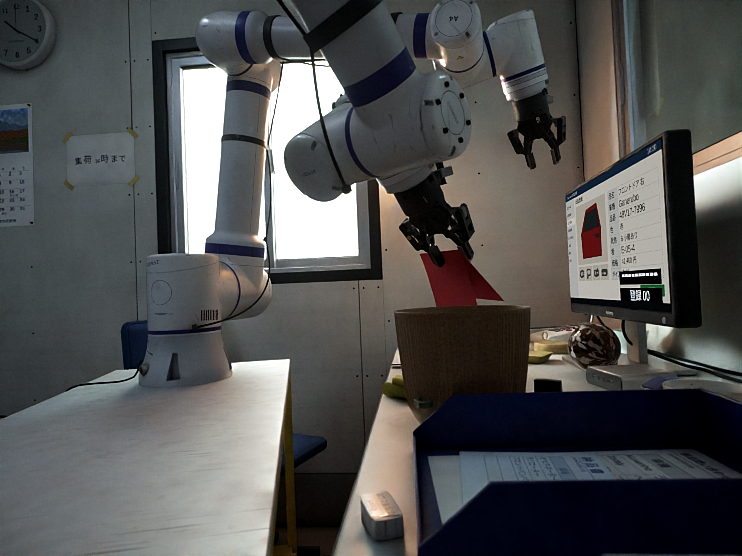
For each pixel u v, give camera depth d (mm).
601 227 1076
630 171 922
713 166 1009
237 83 1199
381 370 1806
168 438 624
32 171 1948
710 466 472
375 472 503
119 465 530
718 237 997
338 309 1825
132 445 600
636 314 925
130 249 1904
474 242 1785
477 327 571
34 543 365
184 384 981
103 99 1928
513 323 586
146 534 372
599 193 1079
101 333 1908
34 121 1952
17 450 599
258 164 1230
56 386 1920
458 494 432
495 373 578
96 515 409
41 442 629
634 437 541
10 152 1958
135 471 509
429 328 588
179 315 1003
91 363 1909
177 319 1002
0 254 1954
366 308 1816
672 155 791
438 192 769
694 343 1100
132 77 1919
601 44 1548
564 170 1761
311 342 1832
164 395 900
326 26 478
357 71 504
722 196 978
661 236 817
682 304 785
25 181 1950
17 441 638
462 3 892
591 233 1138
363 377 1811
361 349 1965
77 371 1914
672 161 791
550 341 1334
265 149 1258
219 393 898
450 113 531
